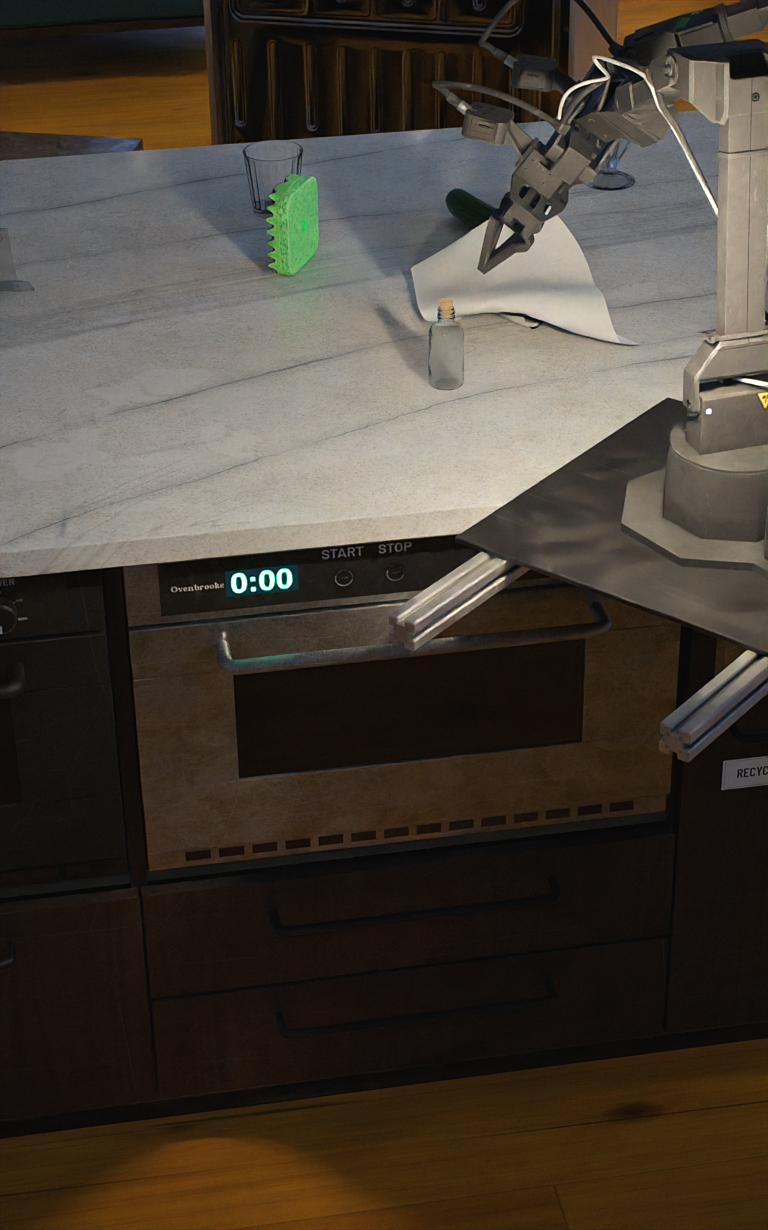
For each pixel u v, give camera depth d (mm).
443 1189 2631
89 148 4414
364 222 2941
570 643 2452
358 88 4472
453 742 2493
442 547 2317
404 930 2565
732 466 2085
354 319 2675
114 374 2554
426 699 2458
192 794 2420
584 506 2194
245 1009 2585
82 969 2515
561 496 2212
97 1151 2692
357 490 2306
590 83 2267
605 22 4680
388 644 2316
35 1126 2711
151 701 2351
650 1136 2699
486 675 2455
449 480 2322
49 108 5985
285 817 2456
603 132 2302
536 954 2617
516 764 2473
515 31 4347
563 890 2575
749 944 2666
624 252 2840
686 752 1878
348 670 2421
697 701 1908
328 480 2326
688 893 2609
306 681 2419
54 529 2246
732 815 2562
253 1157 2680
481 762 2464
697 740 1890
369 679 2432
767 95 1981
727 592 2050
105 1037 2571
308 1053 2635
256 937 2534
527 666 2458
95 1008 2547
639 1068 2800
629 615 2398
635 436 2321
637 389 2500
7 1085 2582
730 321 2060
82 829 2419
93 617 2289
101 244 2890
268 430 2427
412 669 2435
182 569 2278
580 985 2653
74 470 2354
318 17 4429
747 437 2111
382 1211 2603
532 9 4310
